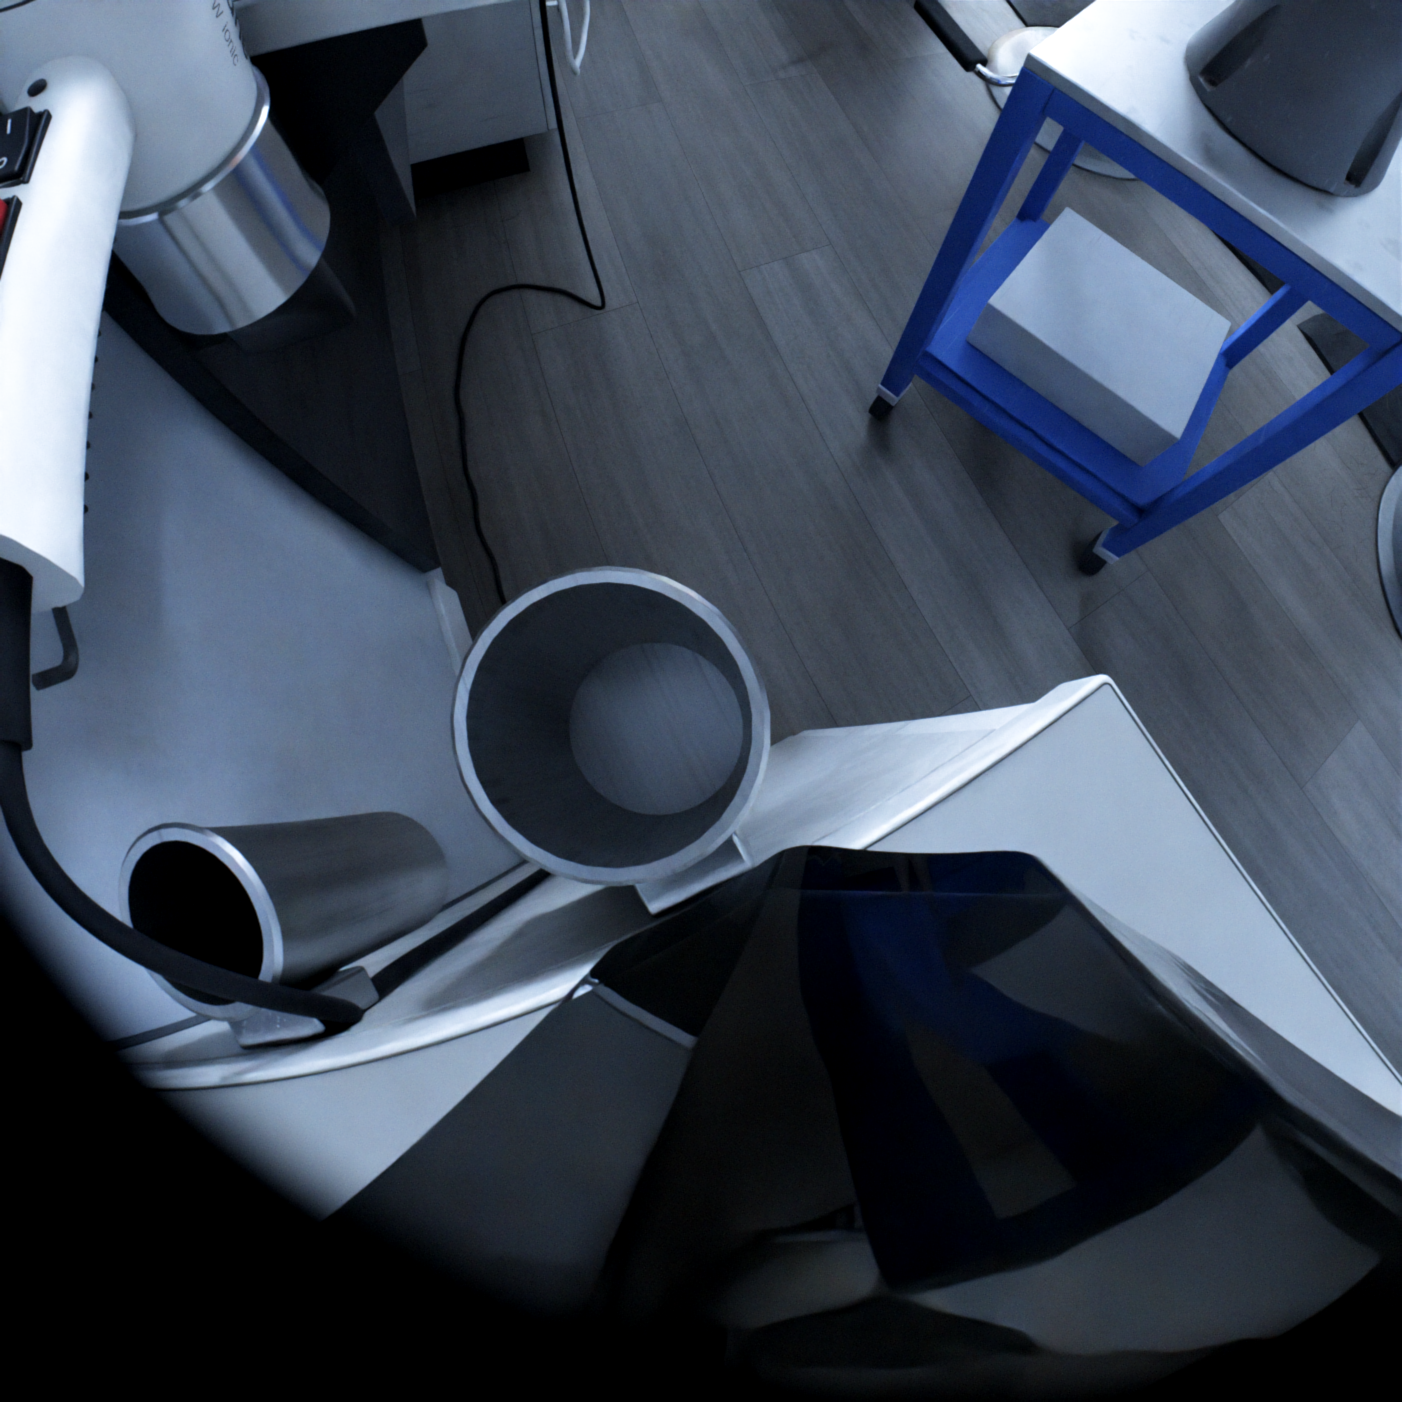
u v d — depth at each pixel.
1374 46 0.531
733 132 1.394
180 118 0.155
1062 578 1.033
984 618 0.961
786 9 1.695
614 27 1.478
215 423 0.336
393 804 0.349
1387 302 0.542
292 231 0.225
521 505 0.850
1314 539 1.203
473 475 0.848
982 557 1.020
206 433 0.320
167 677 0.191
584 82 1.353
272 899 0.081
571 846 0.128
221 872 0.094
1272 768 0.909
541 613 0.158
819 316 1.197
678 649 0.256
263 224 0.206
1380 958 0.721
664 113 1.369
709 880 0.131
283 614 0.335
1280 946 0.127
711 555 0.901
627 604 0.184
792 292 1.209
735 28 1.595
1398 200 0.650
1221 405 1.339
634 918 0.131
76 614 0.147
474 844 0.438
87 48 0.116
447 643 0.645
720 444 1.005
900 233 1.365
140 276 0.175
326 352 0.547
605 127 1.300
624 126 1.316
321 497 0.465
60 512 0.074
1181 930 0.127
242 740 0.226
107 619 0.166
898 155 1.494
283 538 0.380
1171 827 0.145
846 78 1.598
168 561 0.233
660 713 0.238
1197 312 1.023
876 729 0.355
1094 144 0.617
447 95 0.965
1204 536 1.147
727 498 0.959
